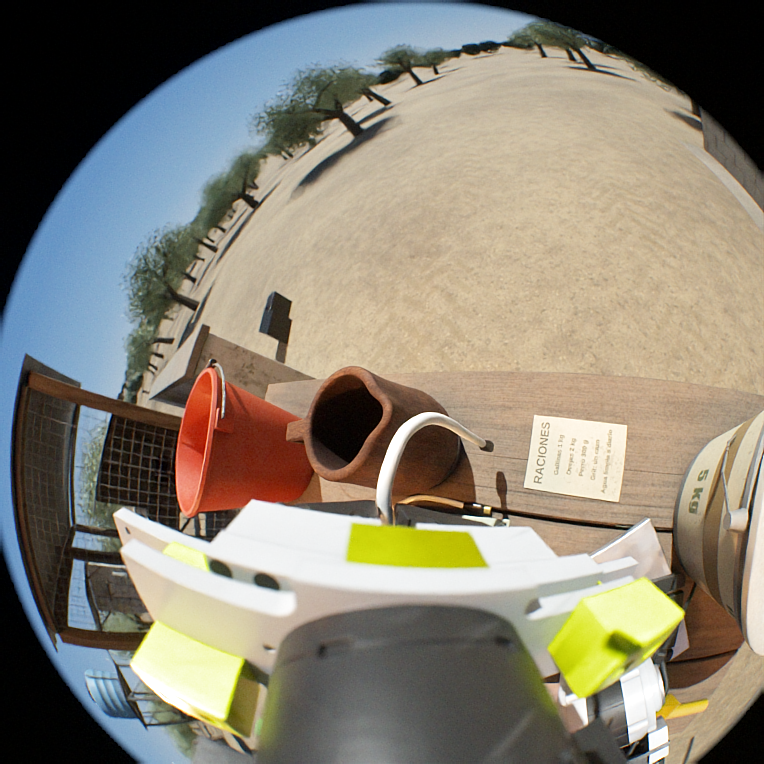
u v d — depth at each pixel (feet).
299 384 1.892
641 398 0.816
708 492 0.435
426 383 1.328
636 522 0.749
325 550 0.196
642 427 0.800
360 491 1.405
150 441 5.158
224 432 1.036
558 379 1.011
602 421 0.892
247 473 1.172
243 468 1.144
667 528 0.673
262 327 6.850
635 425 0.817
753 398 0.480
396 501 1.284
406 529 0.189
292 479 1.473
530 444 1.027
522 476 1.019
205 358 2.891
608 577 0.250
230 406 1.103
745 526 0.213
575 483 0.903
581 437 0.922
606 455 0.859
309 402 1.779
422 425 0.515
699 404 0.664
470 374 1.219
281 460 1.371
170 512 5.735
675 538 0.621
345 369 0.791
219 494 1.064
